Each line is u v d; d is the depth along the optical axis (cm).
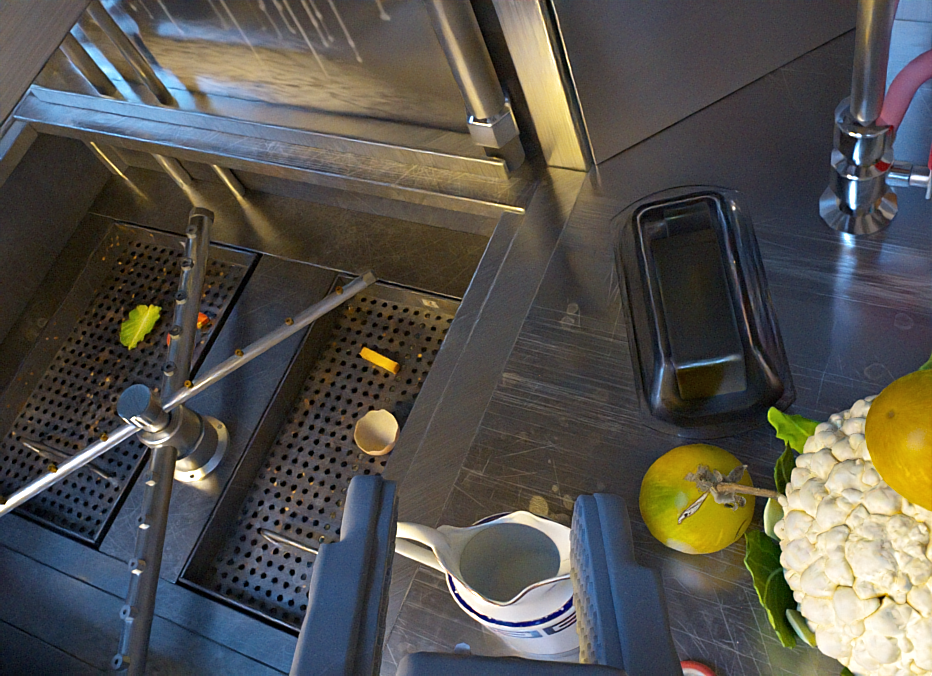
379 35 76.9
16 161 101.4
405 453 70.1
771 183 72.0
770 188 71.8
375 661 18.2
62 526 97.9
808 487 50.8
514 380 70.0
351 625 18.1
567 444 66.5
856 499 48.8
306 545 85.4
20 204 107.4
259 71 88.8
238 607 88.3
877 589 47.0
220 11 82.8
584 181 77.1
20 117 101.7
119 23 91.2
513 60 69.1
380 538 20.4
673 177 74.8
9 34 30.6
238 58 88.3
